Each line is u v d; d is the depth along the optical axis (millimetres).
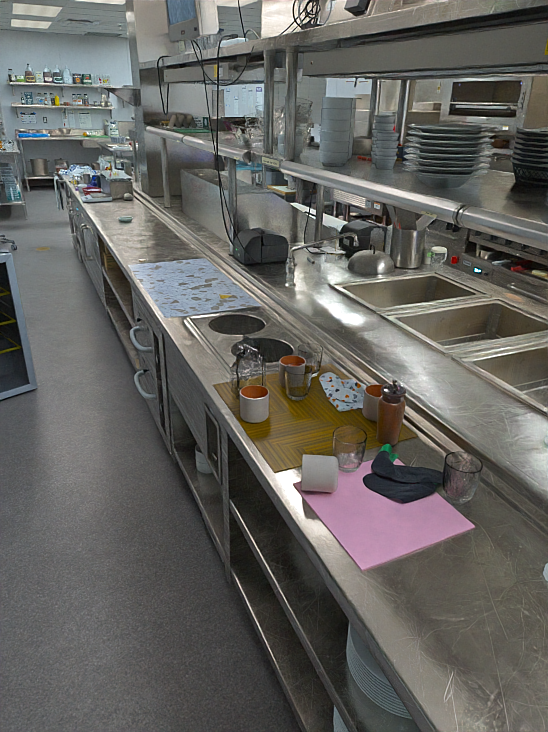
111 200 4542
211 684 1742
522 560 1076
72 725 1625
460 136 1388
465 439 1366
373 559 1063
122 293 3509
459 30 1723
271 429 1473
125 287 3619
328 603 1388
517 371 1881
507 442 1356
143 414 3196
